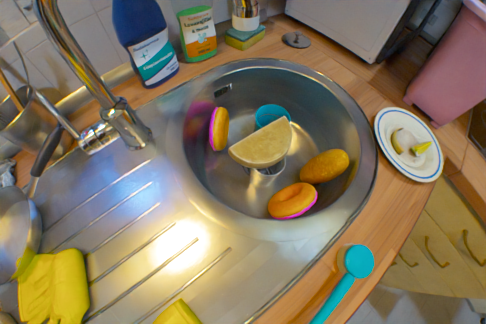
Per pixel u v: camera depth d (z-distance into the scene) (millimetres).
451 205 345
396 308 839
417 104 331
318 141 460
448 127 333
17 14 176
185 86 362
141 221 245
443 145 310
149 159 287
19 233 218
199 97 362
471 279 337
